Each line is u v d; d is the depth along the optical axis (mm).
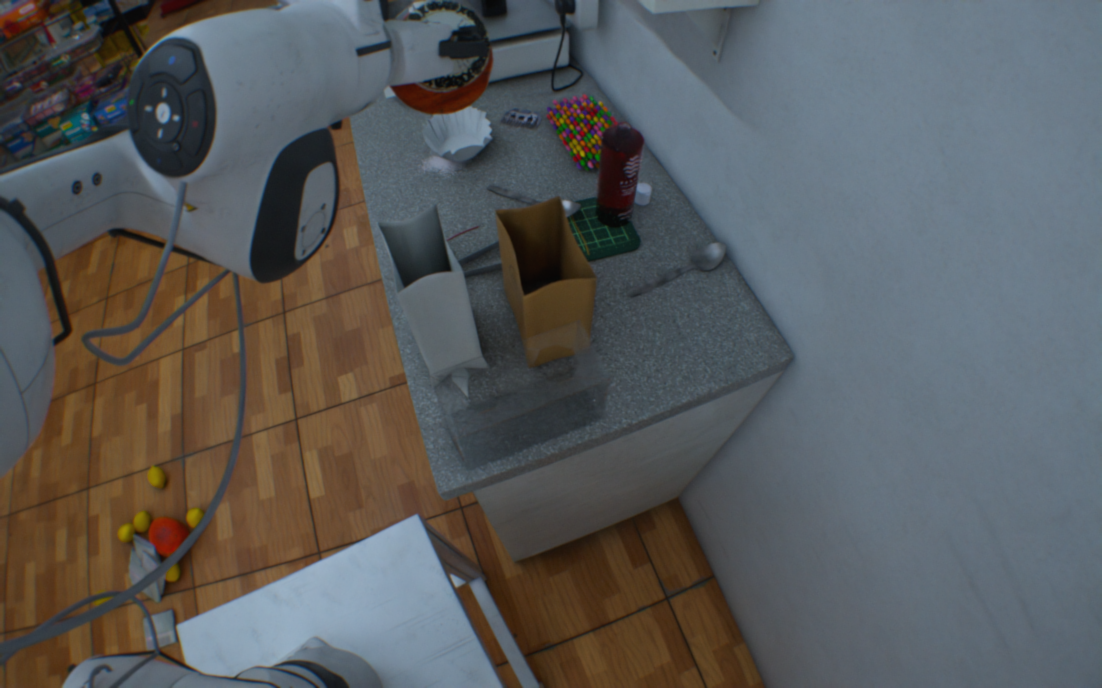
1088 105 246
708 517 1260
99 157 249
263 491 1466
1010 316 368
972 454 444
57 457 1496
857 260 548
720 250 806
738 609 1219
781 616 985
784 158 613
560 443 666
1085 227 278
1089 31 224
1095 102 240
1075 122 260
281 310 1817
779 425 824
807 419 740
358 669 587
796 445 788
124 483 1459
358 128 1020
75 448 1517
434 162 949
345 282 1875
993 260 371
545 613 1295
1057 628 350
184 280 1910
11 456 138
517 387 708
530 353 691
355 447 1545
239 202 265
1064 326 316
